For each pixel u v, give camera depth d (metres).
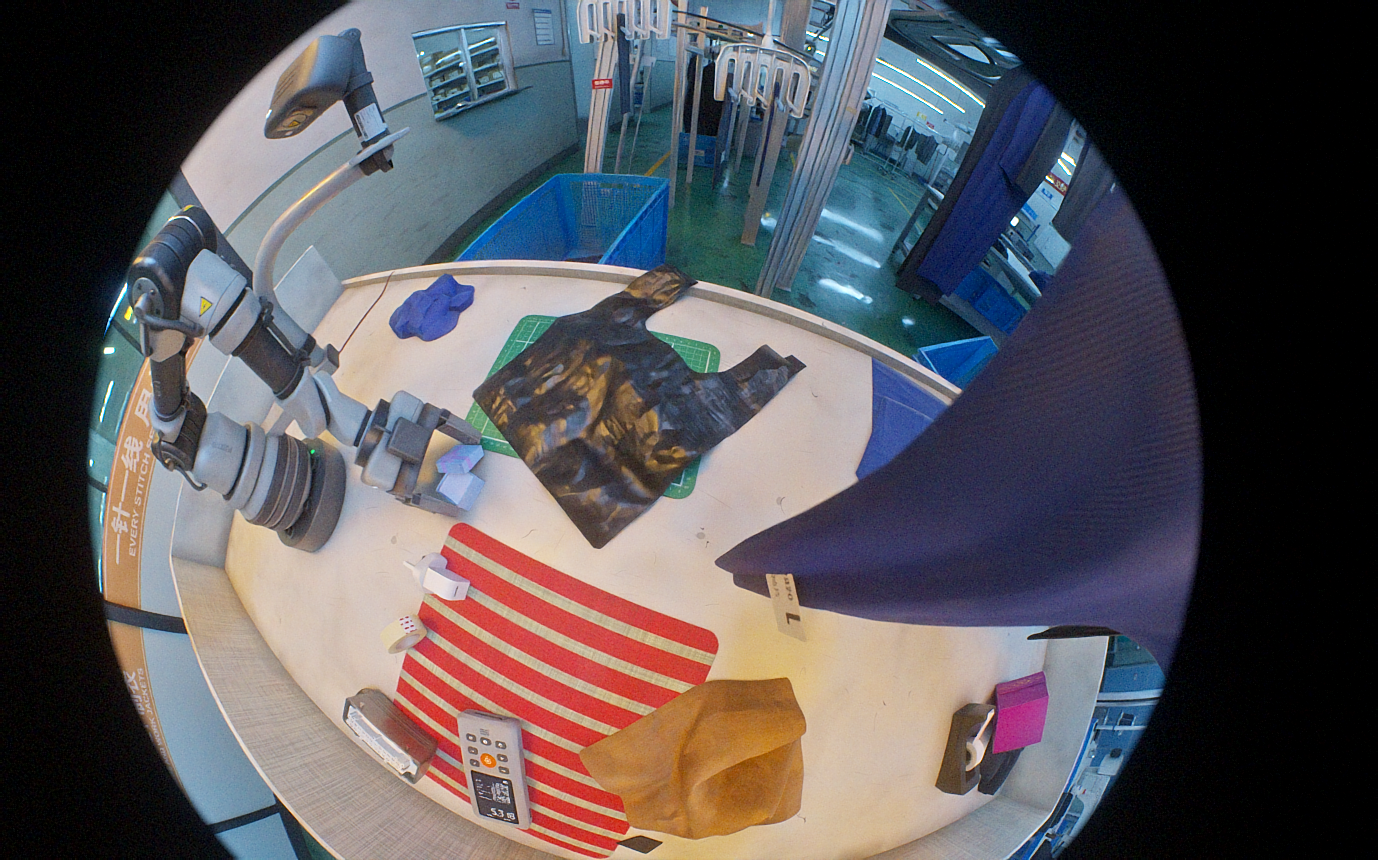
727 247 1.553
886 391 0.393
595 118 0.788
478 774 0.213
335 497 0.315
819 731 0.256
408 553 0.316
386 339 0.427
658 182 1.021
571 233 1.395
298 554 0.303
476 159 1.301
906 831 0.166
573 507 0.322
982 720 0.178
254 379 0.325
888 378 0.401
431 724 0.249
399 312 0.407
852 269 1.574
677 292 0.422
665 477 0.326
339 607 0.286
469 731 0.231
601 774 0.228
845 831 0.192
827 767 0.237
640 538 0.328
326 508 0.298
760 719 0.230
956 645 0.273
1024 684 0.178
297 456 0.261
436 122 0.807
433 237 1.396
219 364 0.409
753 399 0.377
